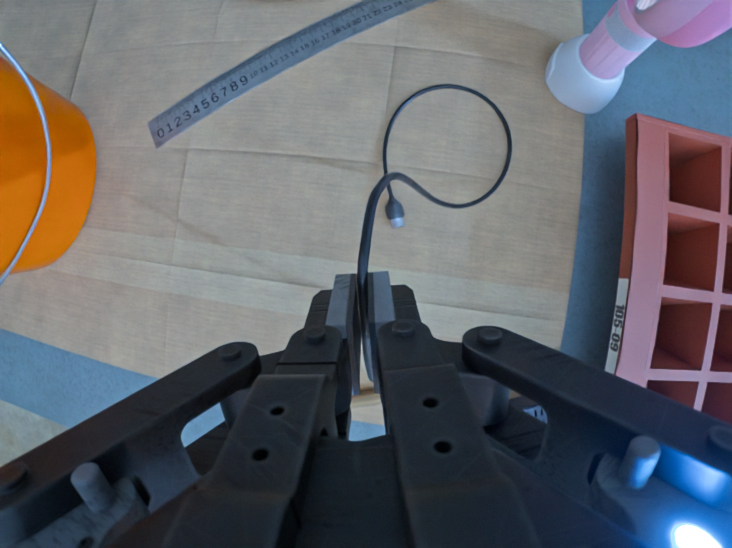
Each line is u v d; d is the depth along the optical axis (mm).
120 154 321
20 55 332
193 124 312
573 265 291
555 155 287
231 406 79
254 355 81
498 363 71
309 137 304
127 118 319
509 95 288
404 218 299
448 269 297
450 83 292
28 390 345
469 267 296
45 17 328
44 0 328
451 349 86
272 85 306
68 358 337
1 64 216
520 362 71
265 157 308
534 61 285
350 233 303
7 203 220
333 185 303
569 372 66
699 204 242
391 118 295
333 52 300
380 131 299
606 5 279
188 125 312
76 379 337
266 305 311
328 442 59
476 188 293
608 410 55
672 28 136
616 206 286
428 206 297
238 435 52
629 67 280
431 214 297
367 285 121
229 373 75
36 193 245
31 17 330
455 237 296
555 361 69
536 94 286
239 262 312
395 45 295
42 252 288
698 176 243
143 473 60
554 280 290
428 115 295
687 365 237
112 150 321
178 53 313
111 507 51
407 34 294
